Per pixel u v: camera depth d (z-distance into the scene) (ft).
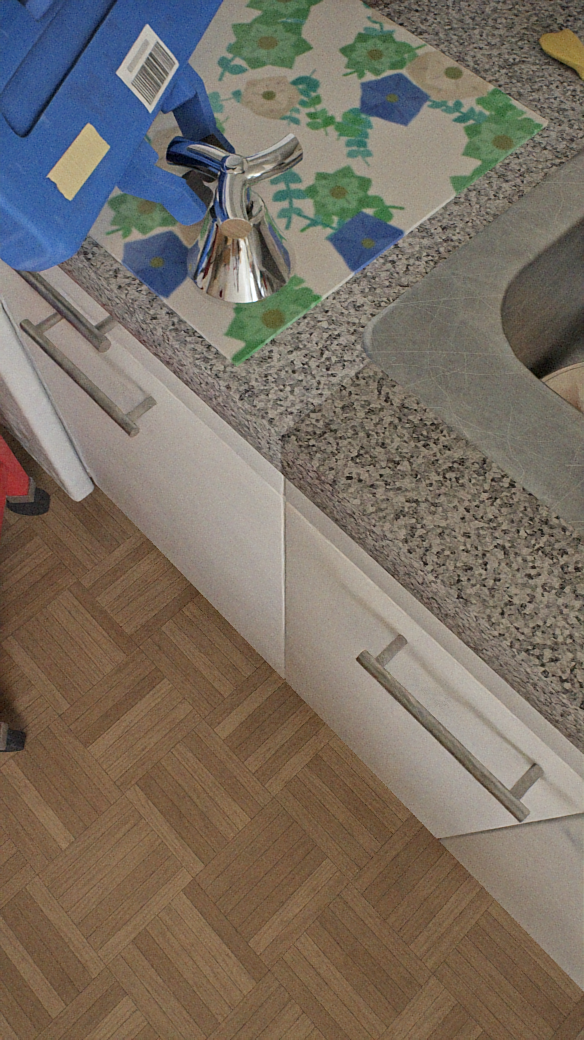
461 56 1.636
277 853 3.715
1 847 3.723
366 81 1.587
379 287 1.383
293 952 3.545
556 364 2.010
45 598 4.236
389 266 1.403
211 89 1.576
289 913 3.610
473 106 1.557
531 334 1.727
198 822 3.771
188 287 1.368
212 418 1.882
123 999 3.468
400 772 3.052
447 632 1.639
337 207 1.445
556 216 1.446
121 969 3.516
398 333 1.336
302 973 3.511
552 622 1.130
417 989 3.486
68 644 4.131
